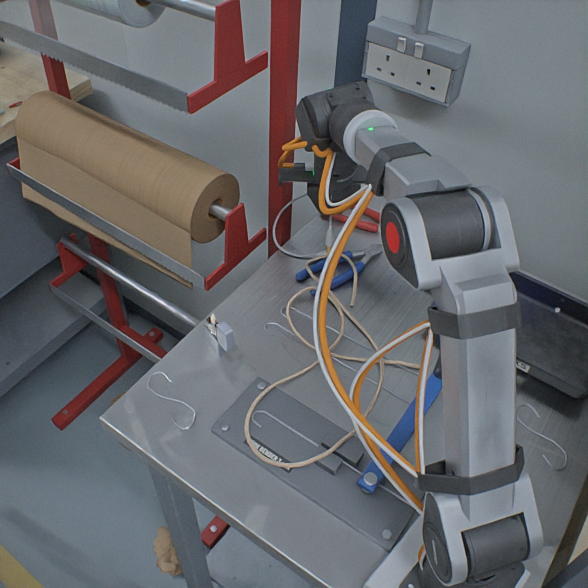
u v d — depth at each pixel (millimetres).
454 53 816
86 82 1380
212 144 1309
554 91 809
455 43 833
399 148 558
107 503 1611
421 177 509
